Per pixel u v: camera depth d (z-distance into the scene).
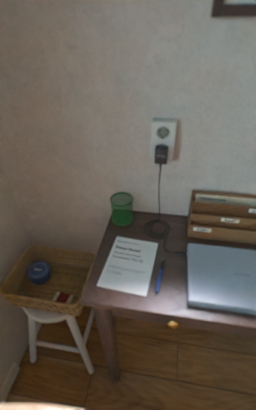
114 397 1.145
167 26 0.616
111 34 0.646
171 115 0.750
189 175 0.868
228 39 0.613
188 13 0.594
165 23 0.613
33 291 1.055
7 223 1.049
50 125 0.836
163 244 0.855
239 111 0.711
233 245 0.852
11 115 0.837
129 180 0.923
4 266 1.058
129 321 1.423
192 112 0.735
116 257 0.815
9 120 0.849
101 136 0.831
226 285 0.702
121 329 1.388
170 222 0.945
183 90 0.701
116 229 0.918
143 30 0.630
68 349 1.154
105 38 0.654
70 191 1.003
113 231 0.910
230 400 1.133
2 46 0.707
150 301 0.694
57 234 1.182
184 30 0.616
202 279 0.718
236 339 1.340
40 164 0.944
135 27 0.628
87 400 1.137
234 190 0.875
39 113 0.816
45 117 0.821
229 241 0.867
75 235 1.165
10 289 1.008
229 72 0.656
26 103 0.802
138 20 0.618
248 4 0.551
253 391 1.159
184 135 0.782
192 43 0.630
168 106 0.735
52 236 1.198
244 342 1.328
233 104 0.703
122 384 1.185
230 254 0.789
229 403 1.125
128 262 0.799
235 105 0.703
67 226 1.135
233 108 0.709
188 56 0.649
